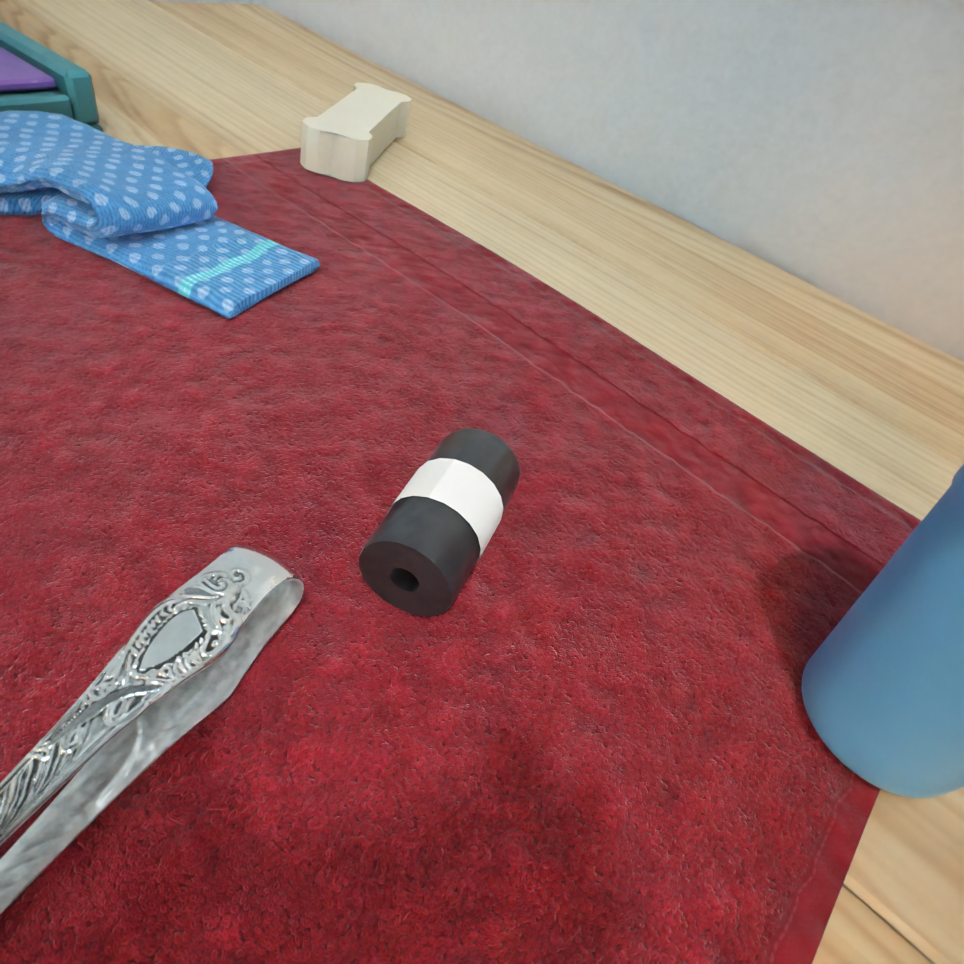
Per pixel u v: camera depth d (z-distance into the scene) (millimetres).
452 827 169
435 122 558
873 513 294
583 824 176
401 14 615
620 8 486
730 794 190
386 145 487
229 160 418
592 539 249
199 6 661
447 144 527
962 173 400
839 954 170
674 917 164
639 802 183
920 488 322
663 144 508
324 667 192
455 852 165
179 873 150
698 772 192
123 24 575
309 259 334
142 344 276
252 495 231
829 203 452
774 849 181
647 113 506
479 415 287
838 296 473
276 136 470
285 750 173
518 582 228
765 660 225
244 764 169
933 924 180
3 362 252
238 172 408
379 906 154
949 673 161
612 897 165
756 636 232
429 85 628
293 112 510
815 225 463
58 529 206
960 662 158
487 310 350
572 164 552
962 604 155
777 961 162
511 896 160
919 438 356
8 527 203
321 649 195
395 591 204
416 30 611
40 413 238
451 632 209
